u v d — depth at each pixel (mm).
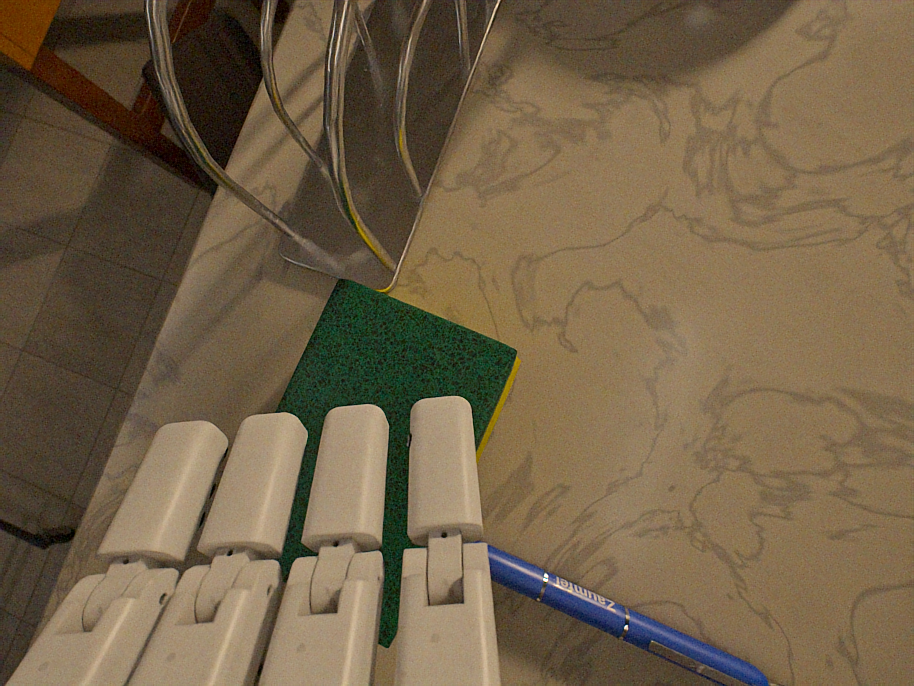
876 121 160
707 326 158
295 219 174
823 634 144
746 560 148
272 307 176
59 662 61
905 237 154
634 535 153
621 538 153
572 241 166
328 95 91
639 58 171
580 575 153
